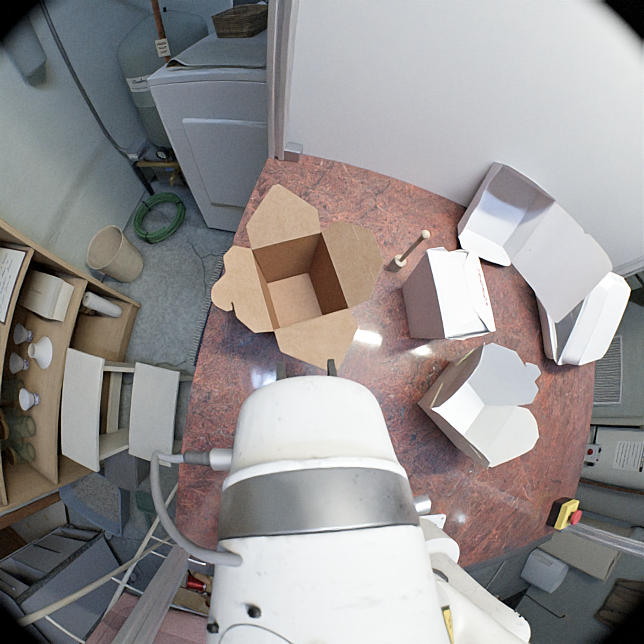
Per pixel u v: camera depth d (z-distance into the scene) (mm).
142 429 809
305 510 57
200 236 1255
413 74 222
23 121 268
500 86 187
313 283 365
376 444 93
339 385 116
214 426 314
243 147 653
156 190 1276
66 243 778
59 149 518
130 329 1088
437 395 305
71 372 586
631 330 1109
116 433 839
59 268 603
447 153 342
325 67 239
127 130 870
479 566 307
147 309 1141
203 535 273
